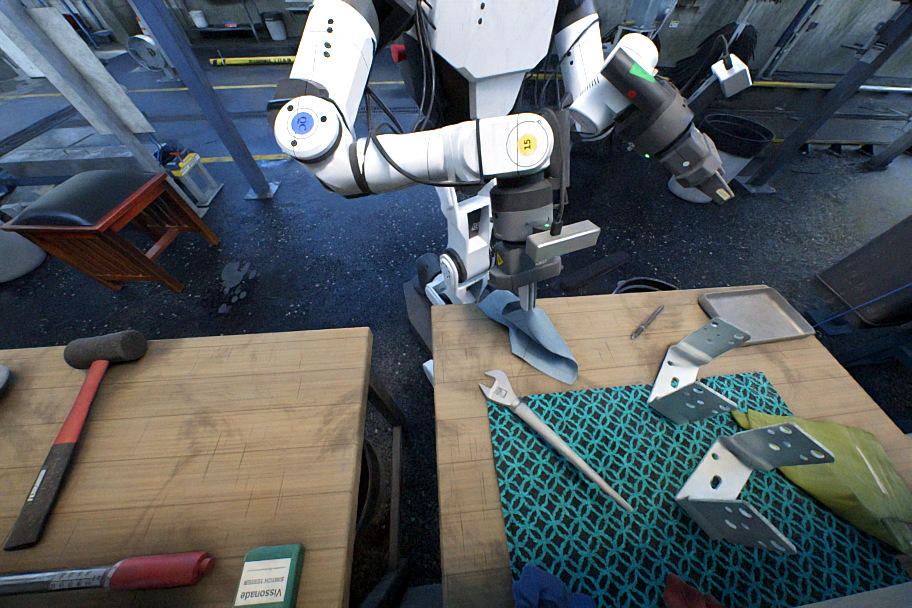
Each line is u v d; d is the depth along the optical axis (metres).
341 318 1.599
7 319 1.534
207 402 0.477
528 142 0.311
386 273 1.810
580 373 0.527
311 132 0.312
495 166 0.323
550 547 0.370
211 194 2.282
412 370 1.424
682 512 0.395
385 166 0.340
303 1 5.500
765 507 0.399
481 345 0.558
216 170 2.532
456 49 0.445
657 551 0.369
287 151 0.316
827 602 0.052
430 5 0.412
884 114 4.070
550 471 0.425
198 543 0.365
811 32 4.832
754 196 2.494
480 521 0.390
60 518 0.373
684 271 1.889
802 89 4.620
